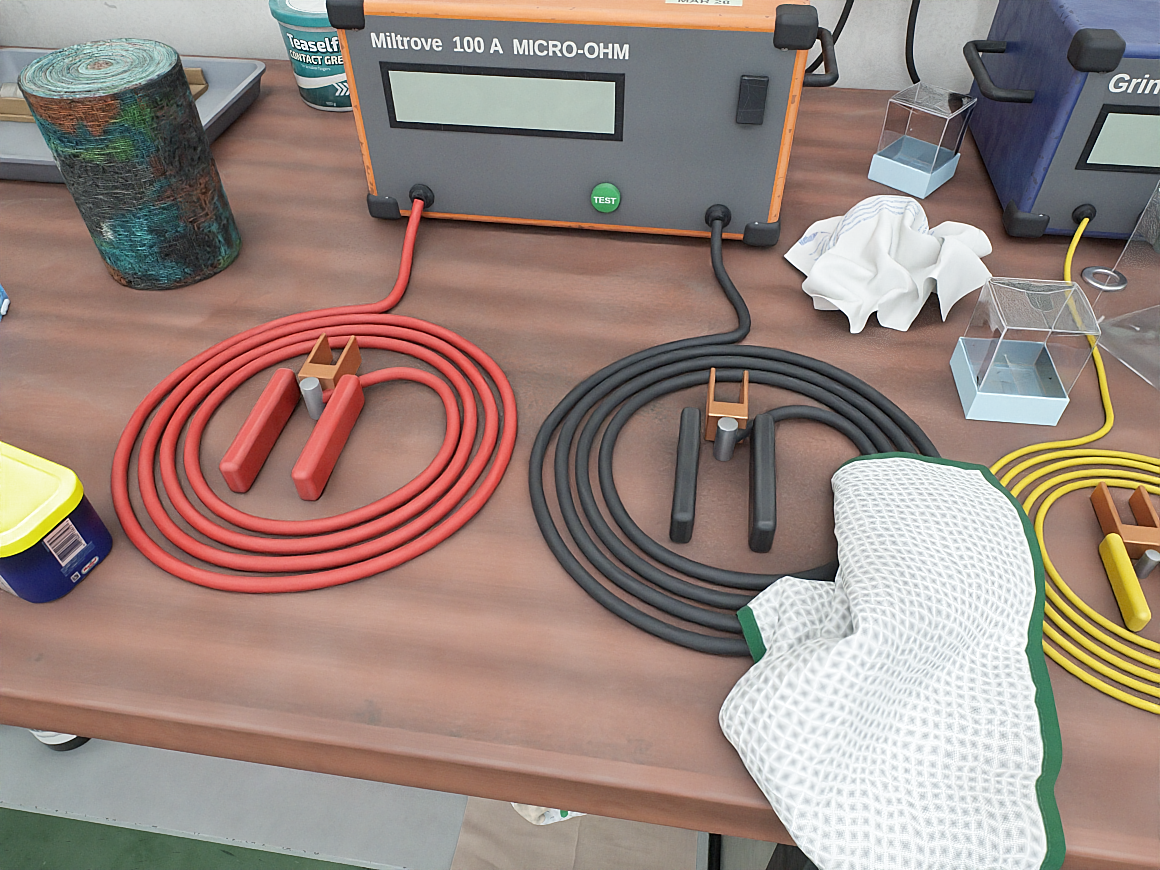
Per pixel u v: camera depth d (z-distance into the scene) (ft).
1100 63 1.786
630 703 1.242
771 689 1.117
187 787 3.576
